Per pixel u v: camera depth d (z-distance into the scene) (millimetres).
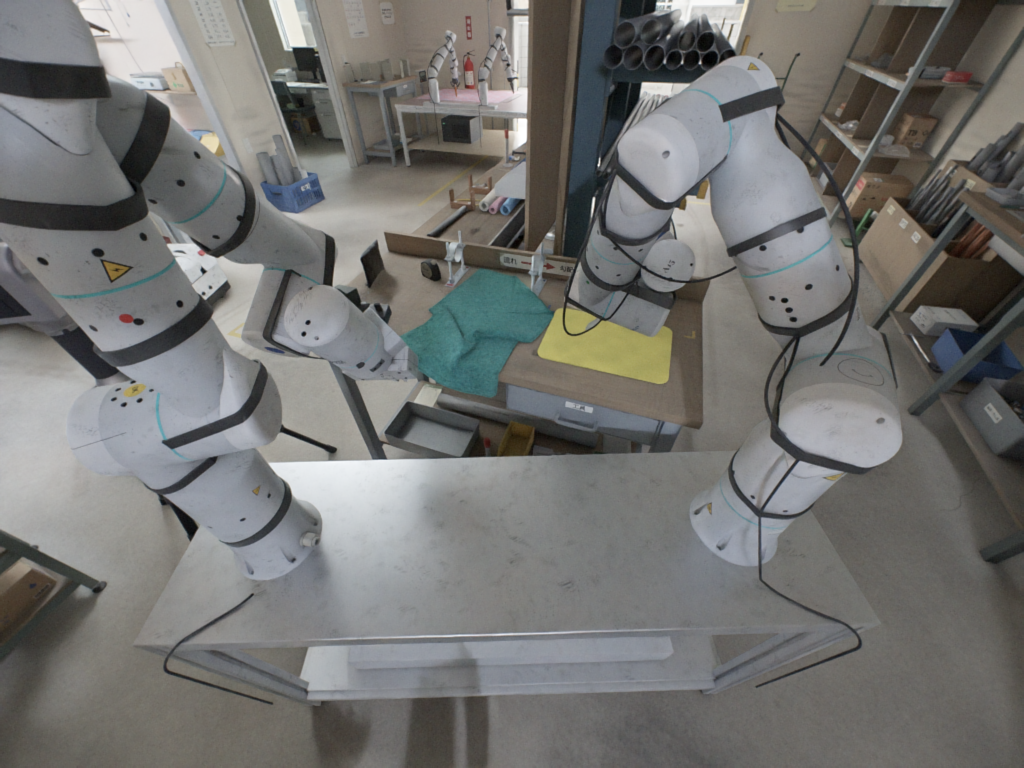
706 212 3945
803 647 775
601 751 1121
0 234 326
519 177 1351
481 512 804
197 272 2644
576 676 1127
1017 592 1402
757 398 2101
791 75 4480
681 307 1254
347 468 885
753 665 938
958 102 3009
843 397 457
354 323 591
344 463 895
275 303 591
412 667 1148
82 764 1118
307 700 1114
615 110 2046
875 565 1476
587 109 1397
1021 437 1530
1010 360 1873
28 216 312
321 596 694
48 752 1137
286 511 682
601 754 1117
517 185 1371
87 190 330
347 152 5123
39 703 1218
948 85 2795
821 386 484
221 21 3355
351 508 815
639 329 811
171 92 3754
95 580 1428
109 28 3826
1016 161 2310
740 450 654
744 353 2369
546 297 1308
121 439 461
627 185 483
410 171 5065
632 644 1097
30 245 327
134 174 408
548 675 1130
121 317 380
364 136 5240
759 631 677
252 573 720
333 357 612
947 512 1623
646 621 658
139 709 1204
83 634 1351
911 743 1123
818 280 470
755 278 504
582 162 1517
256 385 513
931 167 3100
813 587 692
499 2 4931
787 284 481
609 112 2004
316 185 4303
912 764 1093
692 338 1137
